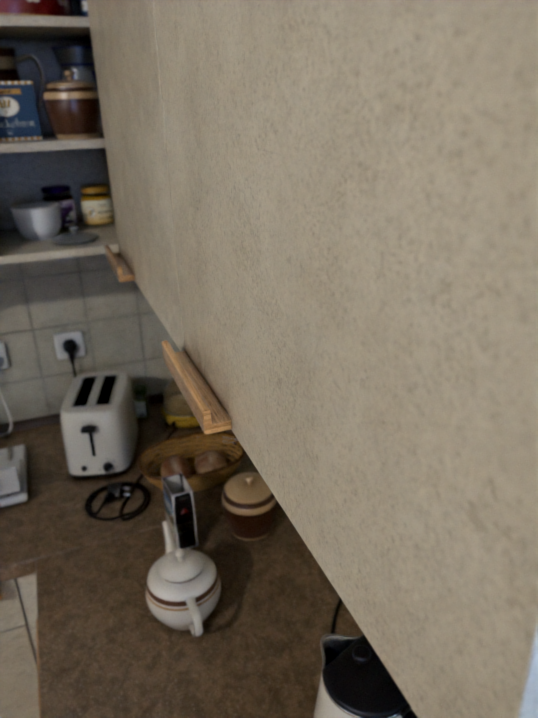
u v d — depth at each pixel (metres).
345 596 0.399
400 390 0.287
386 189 0.269
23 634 1.344
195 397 0.619
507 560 0.233
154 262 0.888
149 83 0.707
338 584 0.407
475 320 0.227
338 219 0.317
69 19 1.174
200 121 0.531
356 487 0.353
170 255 0.764
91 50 1.370
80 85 1.244
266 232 0.422
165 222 0.758
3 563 1.252
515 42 0.186
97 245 1.352
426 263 0.250
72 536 1.324
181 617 1.034
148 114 0.743
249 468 1.550
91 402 1.500
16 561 1.256
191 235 0.637
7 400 1.728
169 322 0.854
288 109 0.353
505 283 0.208
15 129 1.285
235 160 0.459
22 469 1.518
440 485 0.268
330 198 0.322
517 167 0.194
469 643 0.268
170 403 1.794
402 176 0.256
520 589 0.229
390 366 0.292
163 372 1.878
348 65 0.281
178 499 1.220
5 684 1.377
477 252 0.219
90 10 1.075
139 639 1.067
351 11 0.271
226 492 1.277
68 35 1.336
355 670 0.749
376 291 0.293
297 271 0.381
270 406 0.481
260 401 0.505
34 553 1.277
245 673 0.999
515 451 0.218
